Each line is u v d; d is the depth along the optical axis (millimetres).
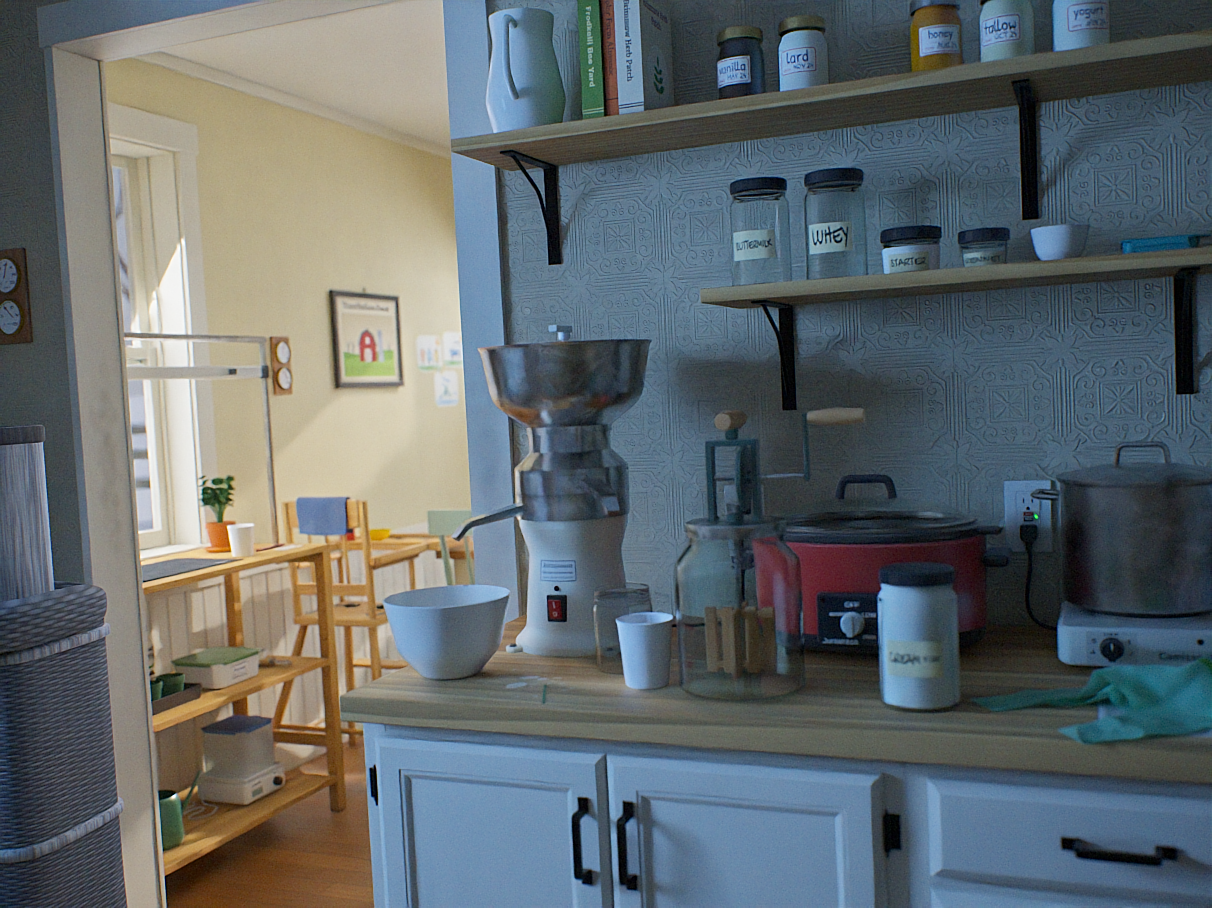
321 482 4564
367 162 4902
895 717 1442
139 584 2782
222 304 4071
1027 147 1821
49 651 2014
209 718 3965
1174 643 1564
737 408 2075
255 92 4228
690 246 2086
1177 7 1772
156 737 3743
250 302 4205
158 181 3897
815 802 1459
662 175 2095
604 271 2150
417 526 5180
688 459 2116
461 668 1734
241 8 2404
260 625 4215
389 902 1710
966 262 1777
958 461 1940
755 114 1835
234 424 4113
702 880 1531
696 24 2052
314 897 3207
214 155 4051
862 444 1997
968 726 1391
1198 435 1804
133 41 2583
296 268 4451
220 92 4086
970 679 1602
